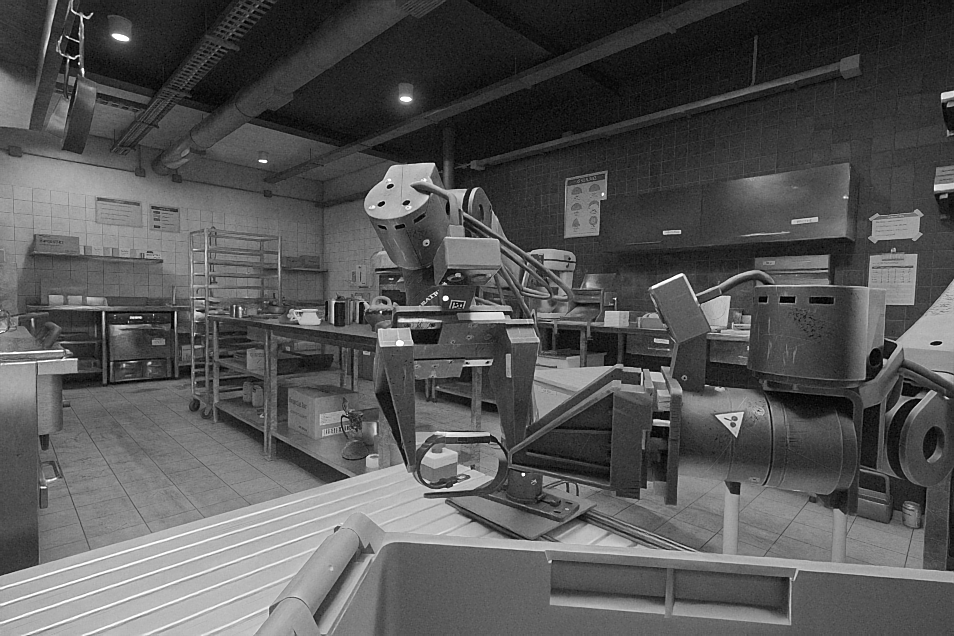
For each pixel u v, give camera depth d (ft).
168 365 19.443
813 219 9.426
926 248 9.185
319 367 11.872
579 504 2.830
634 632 0.726
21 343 4.878
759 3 9.897
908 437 1.015
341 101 15.184
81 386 17.952
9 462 4.123
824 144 10.257
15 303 8.057
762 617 0.716
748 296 11.330
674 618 0.720
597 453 1.054
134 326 18.589
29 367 4.178
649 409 0.949
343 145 18.561
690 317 1.016
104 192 19.482
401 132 16.177
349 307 9.946
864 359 0.942
